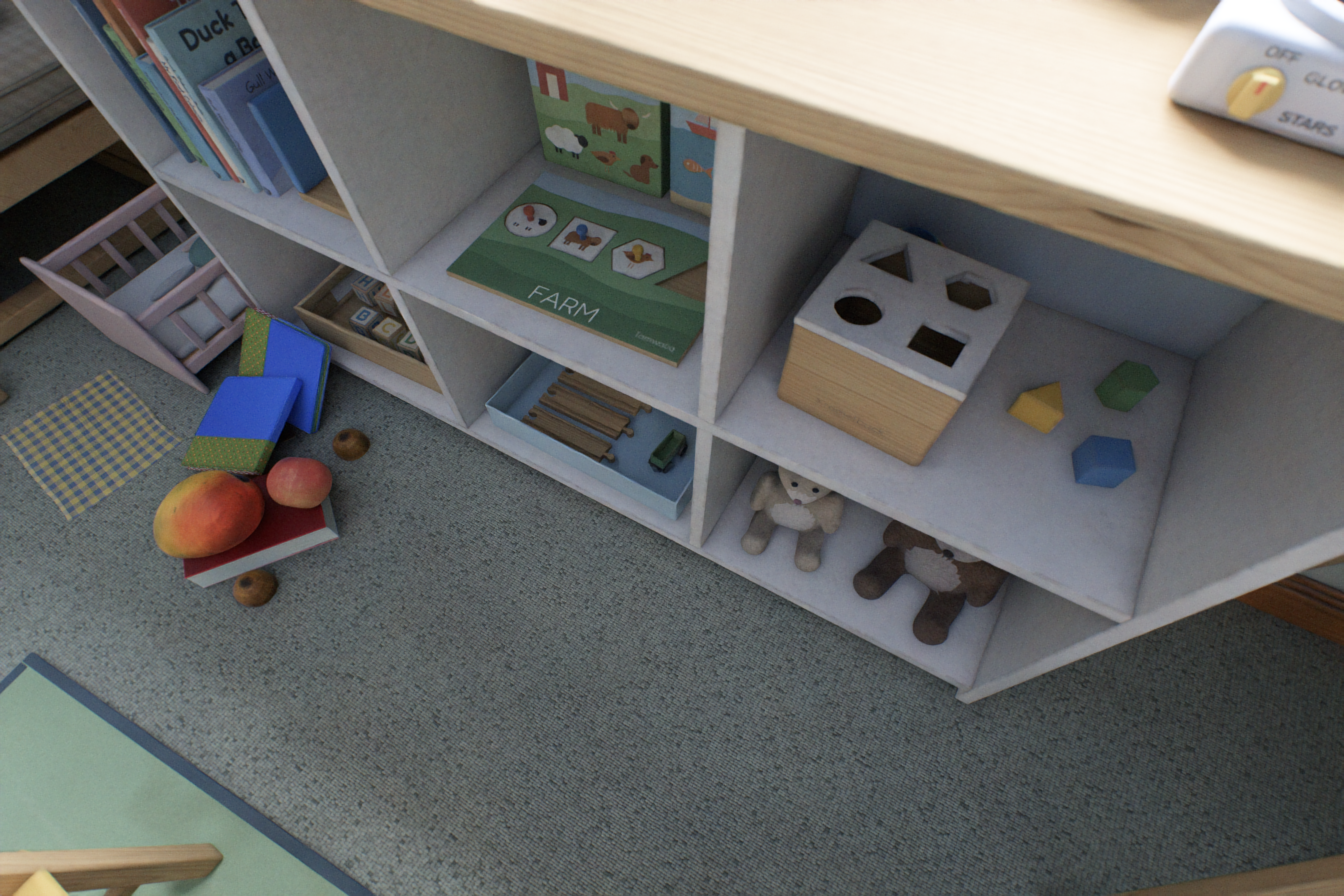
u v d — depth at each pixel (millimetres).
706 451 706
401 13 410
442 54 681
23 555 1016
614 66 363
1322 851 804
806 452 637
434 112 706
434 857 810
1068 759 858
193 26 694
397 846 816
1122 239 299
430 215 770
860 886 791
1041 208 306
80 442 1119
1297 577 884
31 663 928
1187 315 658
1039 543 587
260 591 959
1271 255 274
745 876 797
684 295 736
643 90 365
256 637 949
